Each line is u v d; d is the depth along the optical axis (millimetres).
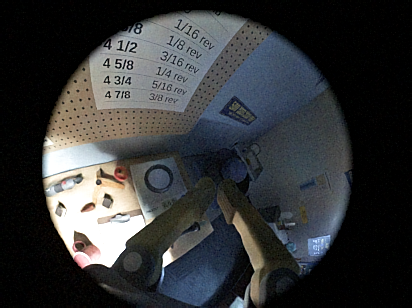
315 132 708
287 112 776
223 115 474
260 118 693
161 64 131
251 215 51
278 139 1246
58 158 126
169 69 151
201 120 426
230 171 626
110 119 188
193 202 67
